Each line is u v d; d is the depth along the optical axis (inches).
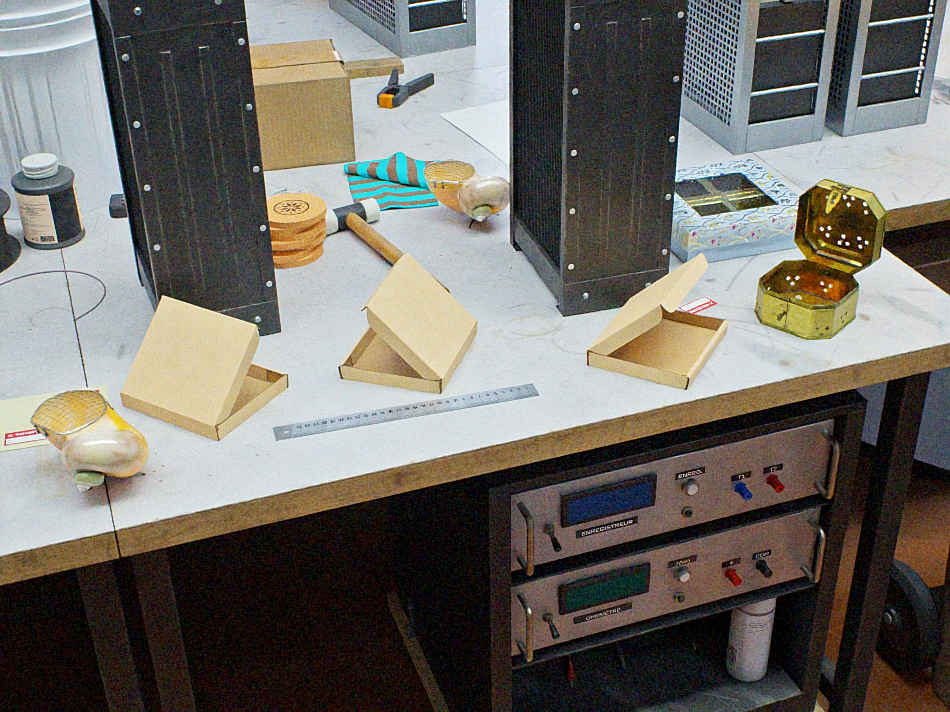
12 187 77.97
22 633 96.46
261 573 101.64
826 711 88.63
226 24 58.35
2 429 60.18
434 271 72.66
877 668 91.91
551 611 70.42
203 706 90.03
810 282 69.34
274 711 89.52
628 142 63.89
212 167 61.45
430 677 85.01
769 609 78.43
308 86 82.48
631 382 62.68
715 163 84.60
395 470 57.39
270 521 56.46
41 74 74.42
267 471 57.14
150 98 58.72
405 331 61.71
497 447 58.72
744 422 67.88
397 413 60.70
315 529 106.09
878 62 86.26
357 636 95.56
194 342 60.45
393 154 85.54
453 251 74.69
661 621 73.93
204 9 57.60
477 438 58.97
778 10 81.66
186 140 60.32
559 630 71.39
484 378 63.22
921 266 137.15
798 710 81.34
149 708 89.96
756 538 73.10
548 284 69.86
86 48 75.50
